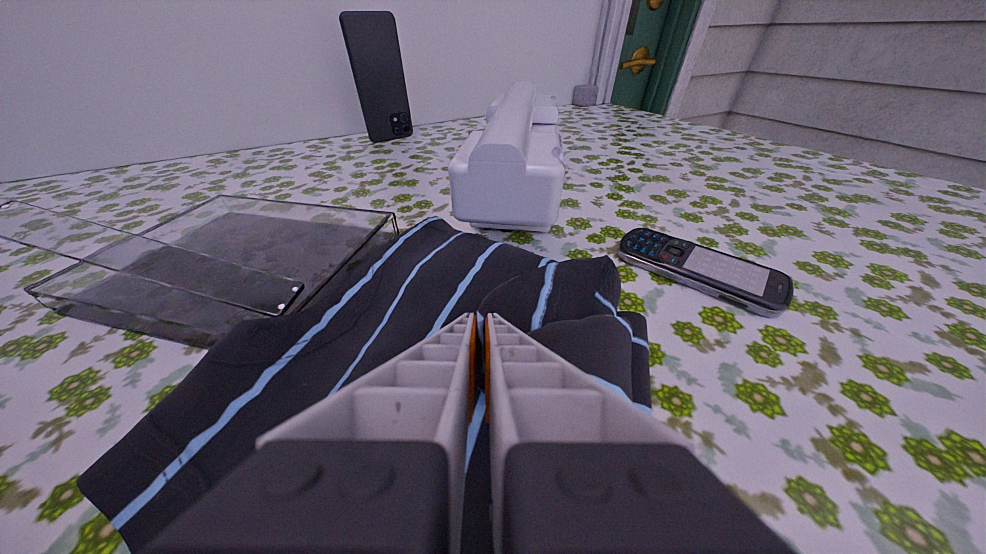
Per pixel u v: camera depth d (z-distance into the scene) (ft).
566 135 1.640
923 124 2.273
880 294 0.659
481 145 0.550
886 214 0.921
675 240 0.770
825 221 0.898
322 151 1.520
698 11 2.558
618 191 1.087
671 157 1.343
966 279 0.690
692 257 0.714
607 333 0.415
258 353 0.487
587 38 2.035
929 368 0.520
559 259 0.783
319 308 0.580
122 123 1.337
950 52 2.100
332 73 1.555
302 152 1.514
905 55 2.265
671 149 1.426
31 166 1.294
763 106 3.101
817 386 0.499
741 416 0.464
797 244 0.811
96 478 0.366
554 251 0.810
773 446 0.431
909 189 1.048
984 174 2.109
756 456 0.422
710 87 3.090
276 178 1.255
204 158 1.476
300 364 0.519
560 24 1.907
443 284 0.585
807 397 0.485
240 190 1.168
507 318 0.437
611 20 1.921
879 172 1.166
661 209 0.977
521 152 0.546
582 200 1.039
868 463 0.412
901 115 2.353
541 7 1.805
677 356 0.550
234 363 0.467
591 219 0.937
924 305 0.632
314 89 1.560
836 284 0.687
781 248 0.798
